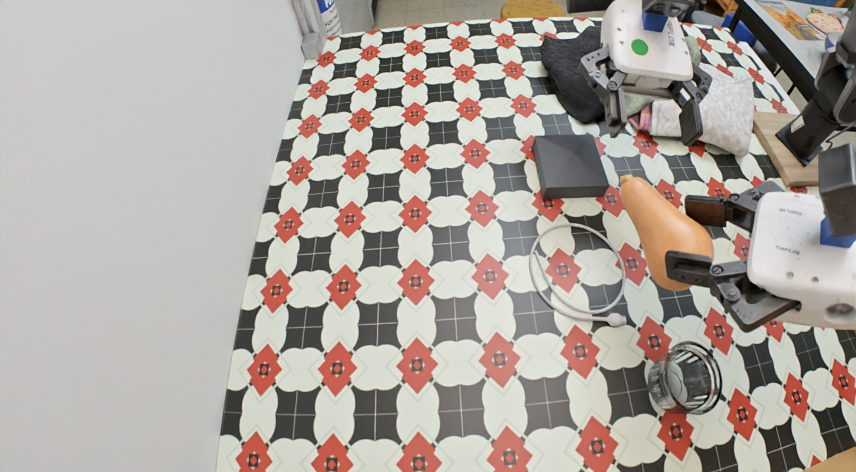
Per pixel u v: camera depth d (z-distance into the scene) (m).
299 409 0.367
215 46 0.384
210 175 0.380
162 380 0.281
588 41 0.591
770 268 0.205
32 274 0.166
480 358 0.383
